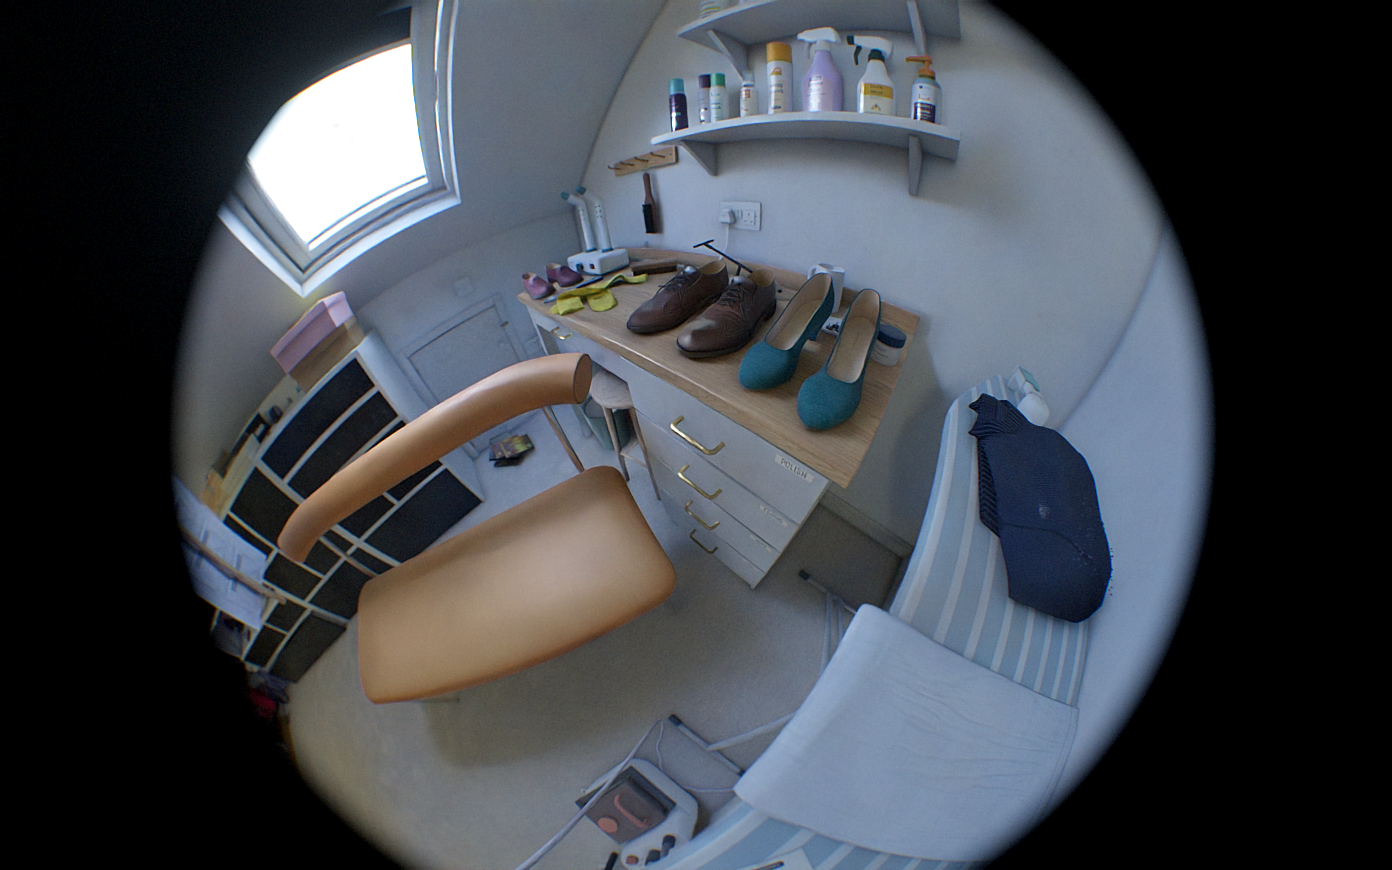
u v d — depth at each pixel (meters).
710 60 0.322
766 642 0.792
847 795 0.062
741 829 0.059
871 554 0.960
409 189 0.435
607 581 0.564
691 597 0.930
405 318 0.810
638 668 0.749
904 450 0.719
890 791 0.054
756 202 0.597
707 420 0.441
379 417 0.660
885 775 0.066
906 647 0.129
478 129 0.385
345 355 0.482
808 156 0.424
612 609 0.528
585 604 0.527
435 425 0.479
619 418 1.308
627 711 0.636
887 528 0.932
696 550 1.059
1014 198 0.173
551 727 0.561
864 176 0.379
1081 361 0.199
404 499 0.850
